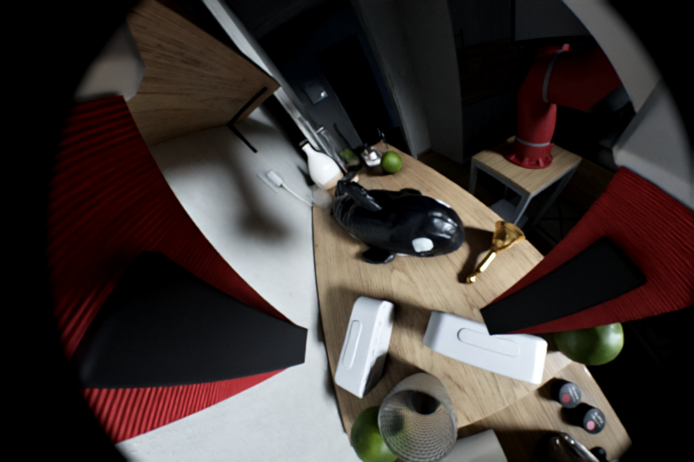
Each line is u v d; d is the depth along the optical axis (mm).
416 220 211
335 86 3433
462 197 289
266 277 234
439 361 163
